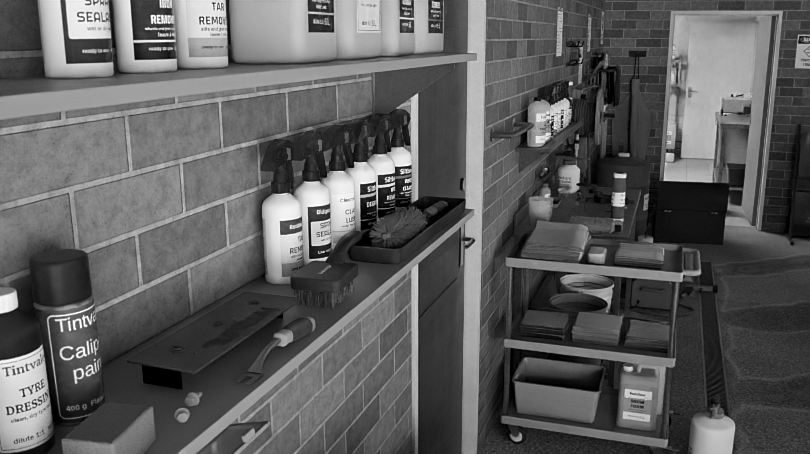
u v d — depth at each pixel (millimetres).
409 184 1990
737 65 11320
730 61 11336
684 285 5810
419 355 2640
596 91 7197
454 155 2867
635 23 7374
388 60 1366
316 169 1517
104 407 852
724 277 5996
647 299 5288
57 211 970
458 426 3282
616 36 7458
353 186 1641
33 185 929
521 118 3822
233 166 1357
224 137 1322
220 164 1317
